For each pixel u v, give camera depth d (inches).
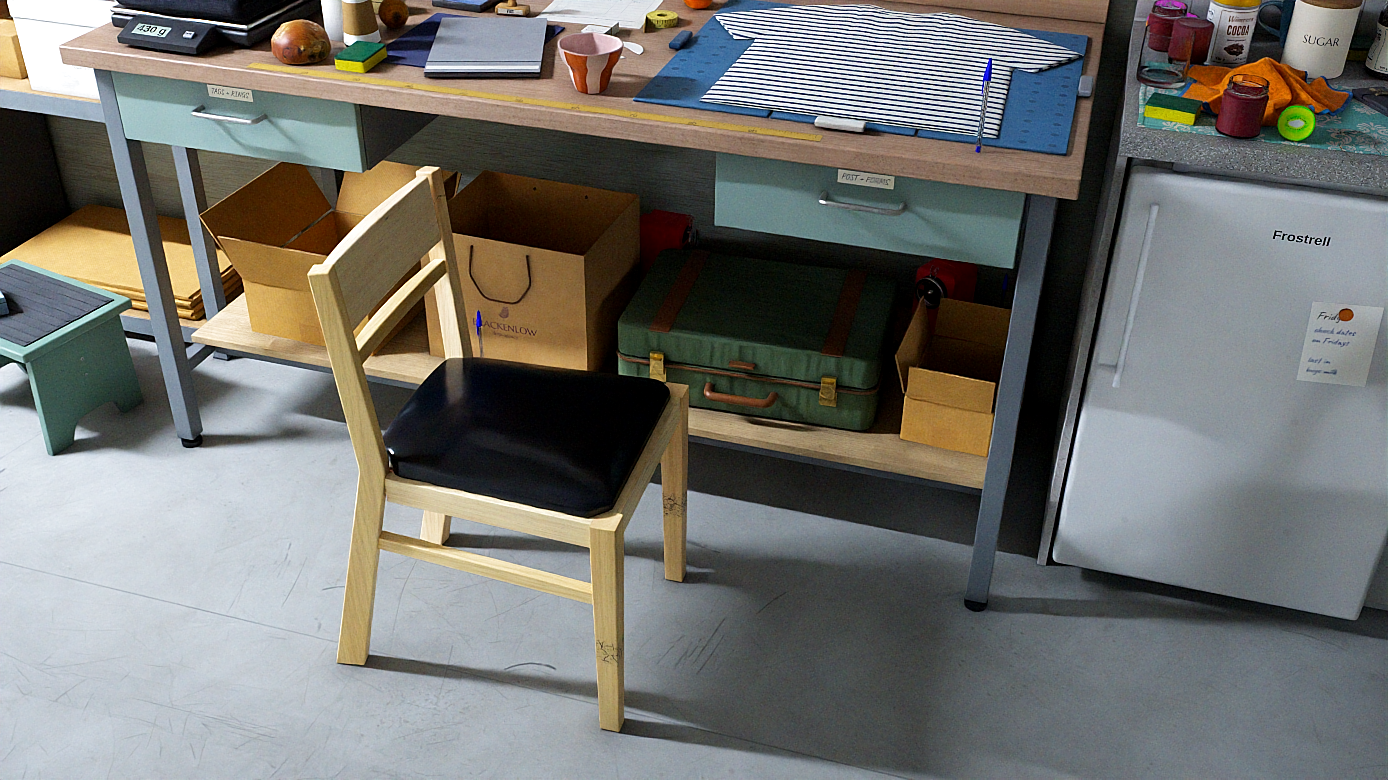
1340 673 95.49
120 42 95.90
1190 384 91.74
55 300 115.72
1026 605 100.96
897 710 91.83
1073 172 80.30
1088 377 94.23
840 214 86.53
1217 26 94.11
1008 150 82.96
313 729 89.55
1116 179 87.59
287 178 120.70
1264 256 85.75
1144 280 88.90
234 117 94.85
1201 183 84.73
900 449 102.75
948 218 84.52
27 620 97.86
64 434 115.16
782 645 96.95
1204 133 84.60
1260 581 98.08
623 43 89.07
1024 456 117.10
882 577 103.38
